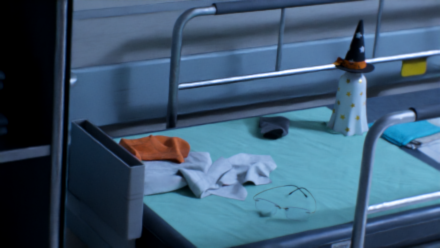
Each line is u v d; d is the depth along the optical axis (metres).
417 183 2.814
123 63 3.066
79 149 2.638
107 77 3.045
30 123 2.536
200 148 2.907
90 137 2.584
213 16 3.181
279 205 2.647
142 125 3.179
